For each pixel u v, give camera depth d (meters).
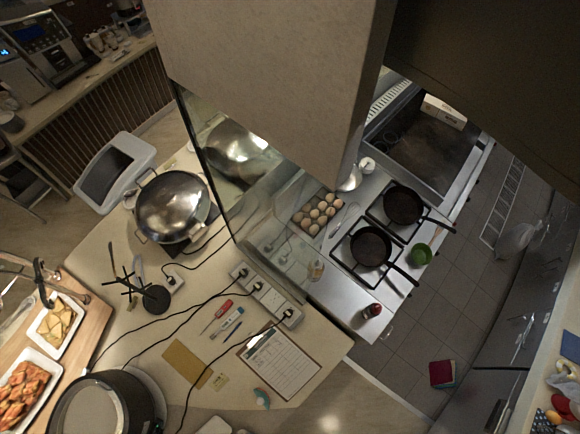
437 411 1.825
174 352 1.270
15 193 2.179
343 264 1.389
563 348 1.222
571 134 0.231
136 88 2.456
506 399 1.285
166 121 2.975
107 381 0.926
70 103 1.970
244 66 0.391
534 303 1.643
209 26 0.367
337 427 1.810
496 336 1.845
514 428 1.111
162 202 1.391
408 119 1.818
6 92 1.939
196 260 1.472
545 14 0.192
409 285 1.367
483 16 0.219
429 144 1.734
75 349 1.203
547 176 0.275
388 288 1.362
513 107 0.258
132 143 1.898
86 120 2.210
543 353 1.252
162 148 2.818
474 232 2.467
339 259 1.422
